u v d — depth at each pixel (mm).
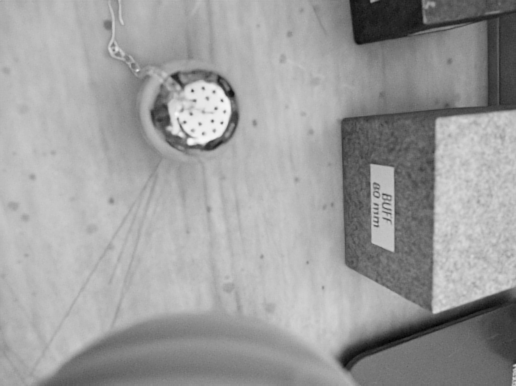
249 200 250
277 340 99
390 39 266
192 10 218
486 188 214
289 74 246
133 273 229
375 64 269
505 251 228
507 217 224
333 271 283
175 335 97
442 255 209
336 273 285
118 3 204
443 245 208
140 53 212
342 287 289
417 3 207
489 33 302
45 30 194
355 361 283
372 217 248
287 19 240
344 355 300
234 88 187
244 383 62
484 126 206
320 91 257
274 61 241
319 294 282
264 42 237
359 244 266
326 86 258
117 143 214
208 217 241
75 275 217
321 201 270
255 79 239
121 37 207
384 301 307
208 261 246
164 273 236
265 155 249
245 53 234
